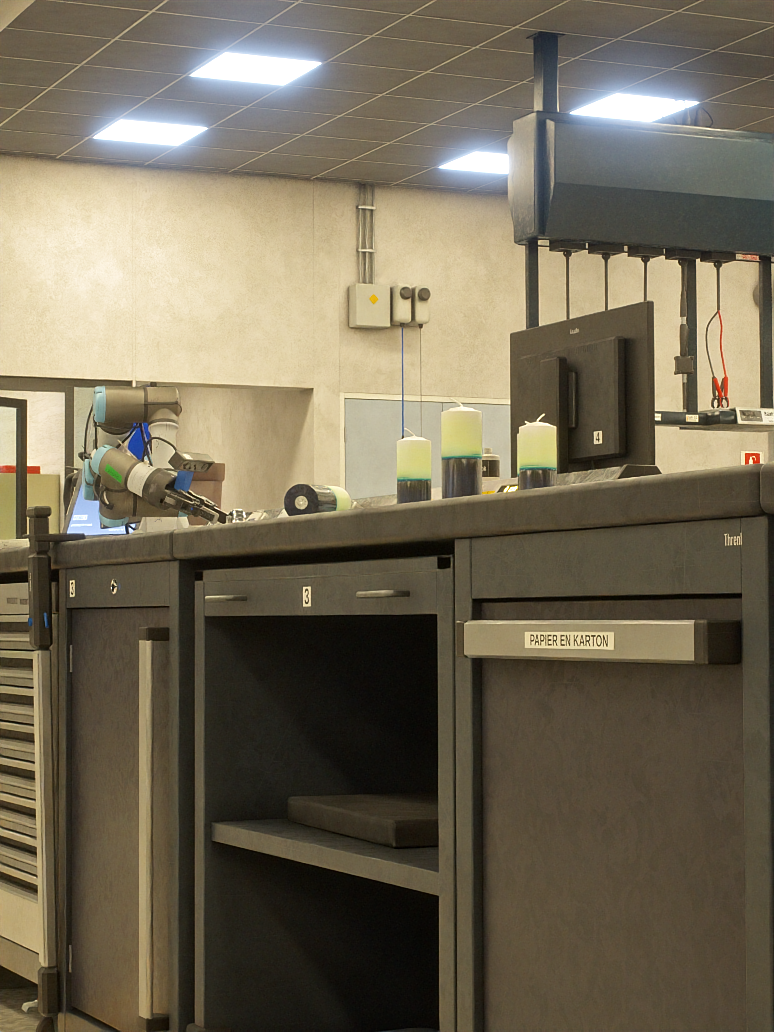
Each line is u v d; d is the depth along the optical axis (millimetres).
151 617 3917
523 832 2683
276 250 15716
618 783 2486
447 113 13803
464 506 2783
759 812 2219
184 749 3753
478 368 16317
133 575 3974
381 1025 3781
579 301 16682
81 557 4209
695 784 2346
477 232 16362
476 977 2772
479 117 13916
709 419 12169
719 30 11881
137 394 4727
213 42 12086
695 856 2344
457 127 14196
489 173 15664
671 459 16945
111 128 14152
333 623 3777
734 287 17239
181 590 3763
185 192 15460
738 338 17234
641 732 2444
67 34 11898
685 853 2361
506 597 2708
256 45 12153
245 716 3706
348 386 15894
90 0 11259
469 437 3221
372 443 15959
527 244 11954
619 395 4391
